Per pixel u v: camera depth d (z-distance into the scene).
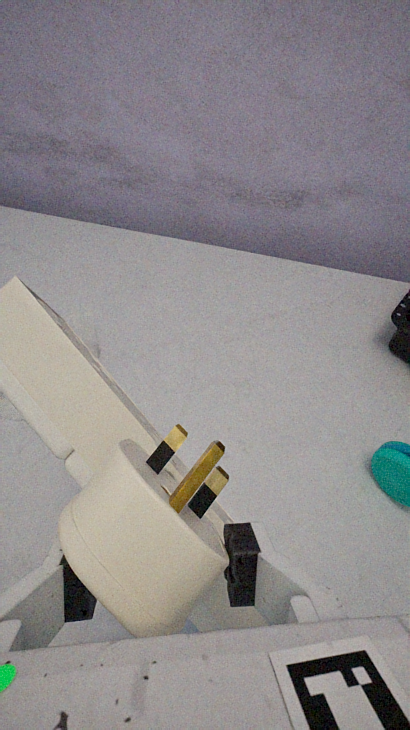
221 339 0.620
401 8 0.502
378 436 0.531
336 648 0.064
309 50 0.554
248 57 0.575
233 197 0.769
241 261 0.753
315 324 0.660
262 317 0.659
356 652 0.063
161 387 0.552
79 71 0.638
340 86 0.582
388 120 0.605
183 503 0.095
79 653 0.062
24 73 0.659
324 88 0.588
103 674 0.058
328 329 0.655
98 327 0.615
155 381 0.558
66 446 0.161
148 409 0.528
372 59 0.549
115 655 0.061
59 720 0.051
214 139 0.683
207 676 0.058
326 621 0.071
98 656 0.061
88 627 0.371
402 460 0.427
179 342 0.609
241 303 0.677
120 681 0.057
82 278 0.685
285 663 0.061
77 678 0.057
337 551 0.432
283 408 0.547
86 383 0.167
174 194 0.790
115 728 0.051
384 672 0.060
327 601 0.083
